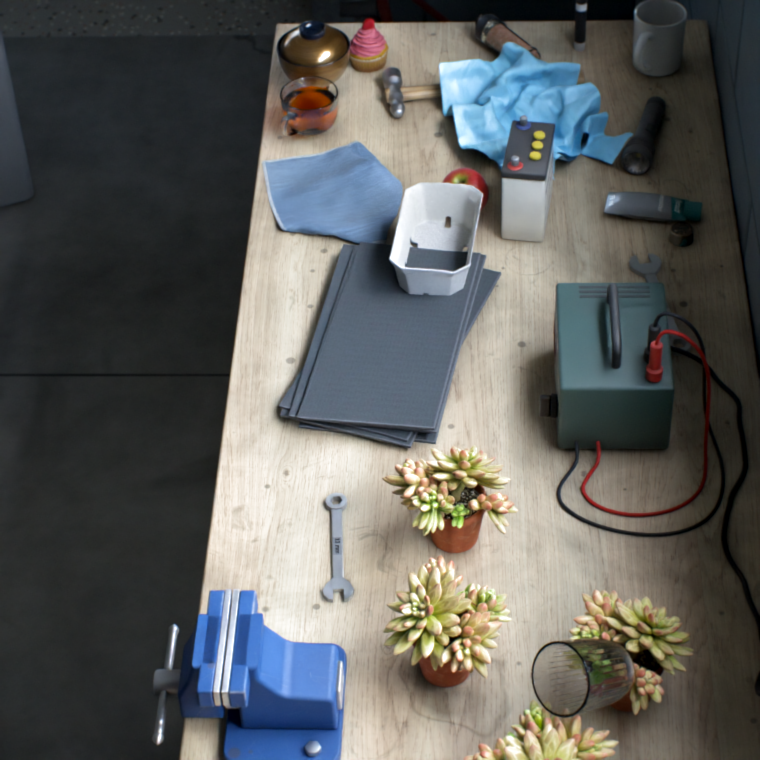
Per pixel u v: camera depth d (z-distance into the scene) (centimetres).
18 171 426.2
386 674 224.7
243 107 456.6
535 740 202.1
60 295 411.2
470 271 269.5
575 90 293.9
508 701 221.4
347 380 256.0
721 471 245.0
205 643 213.1
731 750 215.5
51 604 350.9
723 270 272.9
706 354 260.8
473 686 223.1
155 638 344.4
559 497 242.7
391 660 226.2
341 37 302.0
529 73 297.3
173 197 433.5
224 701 209.4
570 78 299.7
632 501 242.5
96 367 395.0
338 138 298.0
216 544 240.0
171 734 329.5
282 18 482.6
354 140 297.5
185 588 352.4
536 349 262.8
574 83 300.4
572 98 294.1
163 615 348.1
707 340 262.8
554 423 252.7
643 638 211.1
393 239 280.4
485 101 296.5
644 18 306.4
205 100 459.2
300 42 299.8
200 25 481.7
